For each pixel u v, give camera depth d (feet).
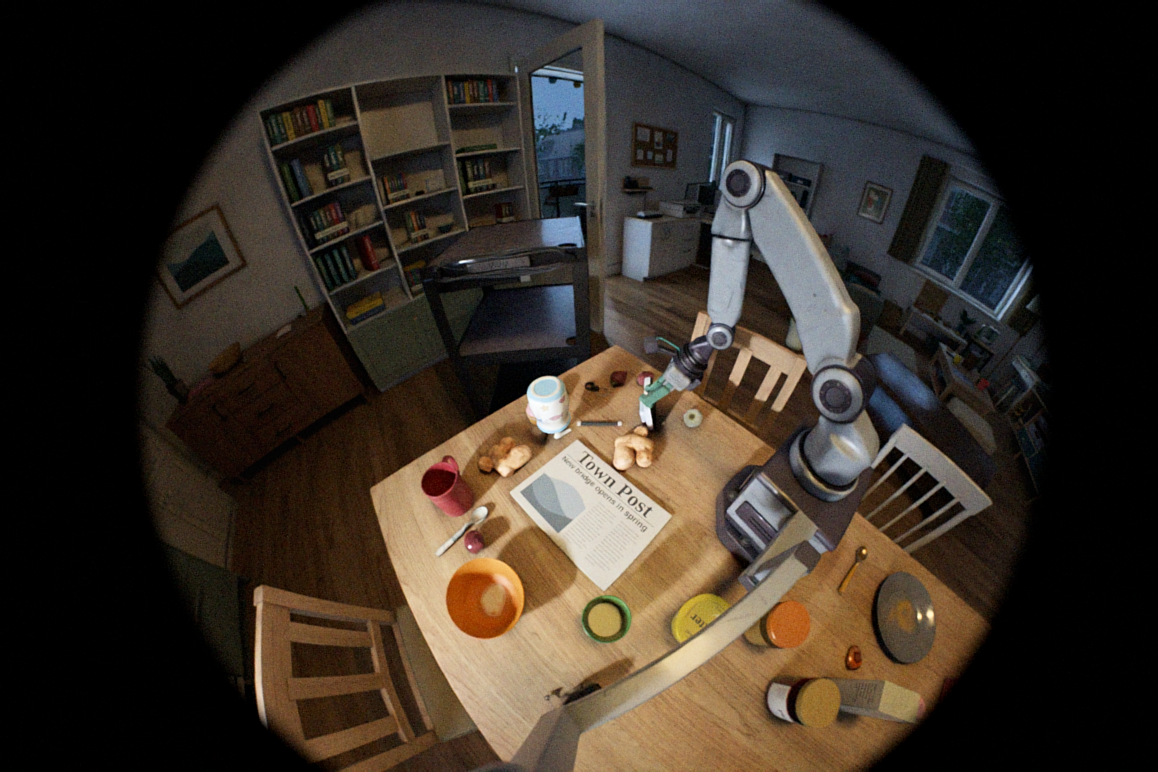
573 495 1.851
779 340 7.673
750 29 3.125
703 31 3.731
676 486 1.906
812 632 1.090
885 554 1.306
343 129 2.647
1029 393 3.413
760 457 2.035
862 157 6.979
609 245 9.943
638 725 0.880
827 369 0.908
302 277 4.063
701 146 9.539
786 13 2.135
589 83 3.448
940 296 6.850
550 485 1.905
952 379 4.465
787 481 1.128
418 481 1.921
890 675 0.739
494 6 2.710
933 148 4.307
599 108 3.747
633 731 0.858
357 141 3.264
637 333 7.752
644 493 1.879
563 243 2.799
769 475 1.160
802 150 8.922
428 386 6.371
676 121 7.951
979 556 2.346
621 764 0.729
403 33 2.283
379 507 1.736
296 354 3.917
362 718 1.717
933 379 5.844
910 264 7.638
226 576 2.070
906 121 4.084
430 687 1.473
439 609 1.294
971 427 3.510
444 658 1.091
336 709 1.685
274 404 3.892
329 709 1.649
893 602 1.045
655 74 6.098
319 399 4.700
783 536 0.952
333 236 3.701
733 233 1.075
